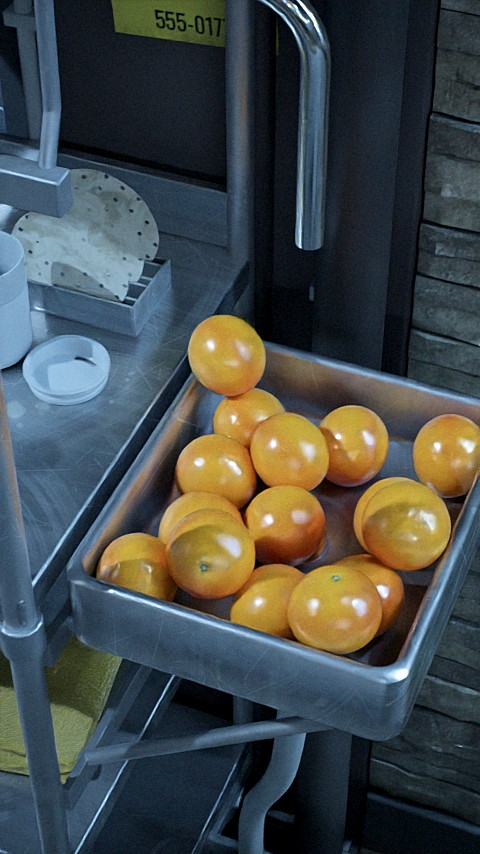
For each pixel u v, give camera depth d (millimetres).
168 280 1352
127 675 1386
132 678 1383
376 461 1237
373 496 1140
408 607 1180
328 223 1290
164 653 1131
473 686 1728
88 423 1241
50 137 838
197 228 1402
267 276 1417
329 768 1816
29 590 1112
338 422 1237
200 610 1178
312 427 1215
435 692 1761
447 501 1259
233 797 1899
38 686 1183
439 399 1262
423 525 1117
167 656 1132
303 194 991
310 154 968
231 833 2036
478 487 1183
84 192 1280
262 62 1263
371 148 1228
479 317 1389
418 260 1376
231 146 1314
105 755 1307
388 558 1126
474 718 1775
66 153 1408
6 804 1418
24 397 1263
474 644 1680
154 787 1851
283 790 1532
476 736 1794
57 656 1188
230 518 1125
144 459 1205
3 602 1114
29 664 1161
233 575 1115
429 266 1374
